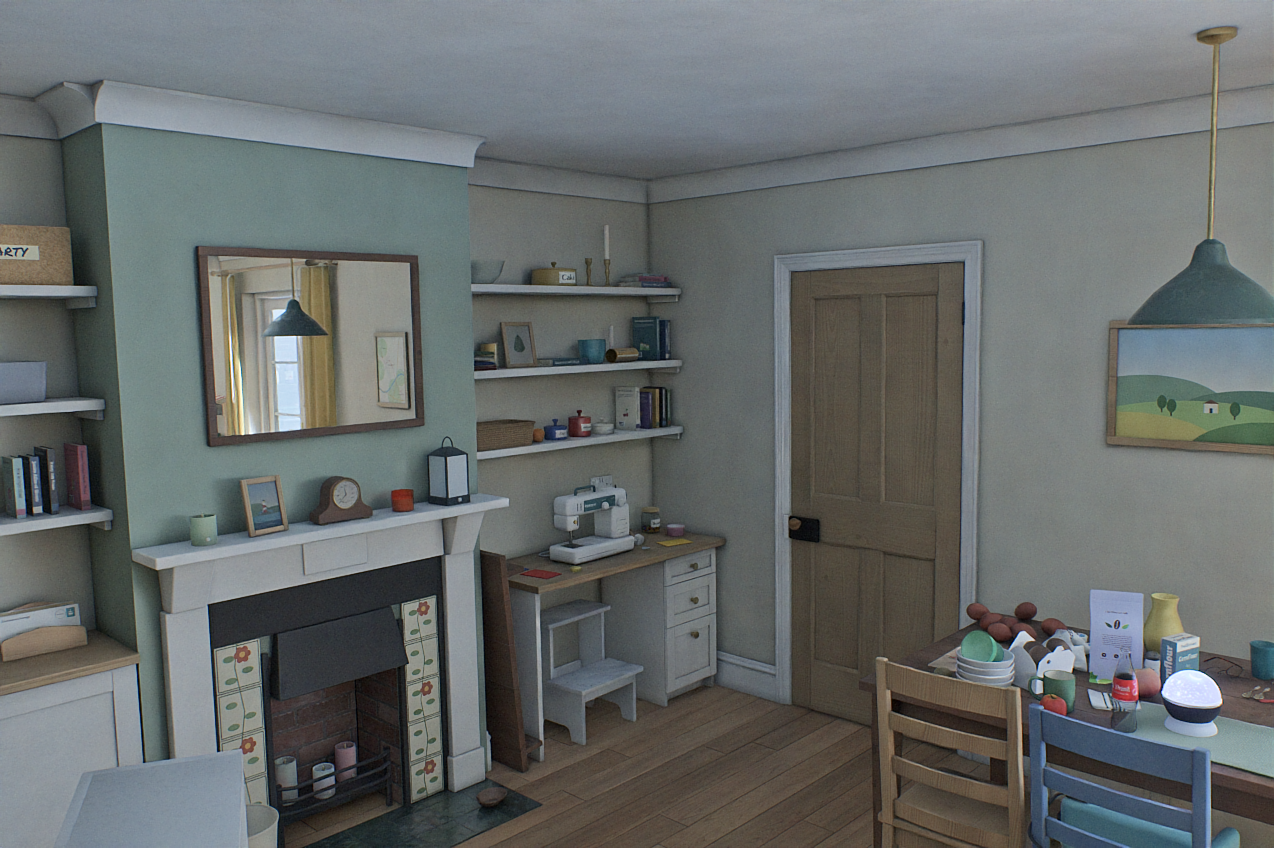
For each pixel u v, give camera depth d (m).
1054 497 3.766
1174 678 2.483
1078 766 2.534
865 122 3.599
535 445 4.320
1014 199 3.775
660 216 5.001
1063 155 3.637
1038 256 3.731
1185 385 3.412
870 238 4.207
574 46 2.558
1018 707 2.384
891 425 4.225
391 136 3.523
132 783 2.270
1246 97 3.180
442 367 3.779
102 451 3.097
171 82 2.837
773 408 4.625
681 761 4.111
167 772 2.325
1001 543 3.924
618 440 4.683
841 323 4.350
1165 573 3.518
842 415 4.386
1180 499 3.464
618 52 2.622
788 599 4.649
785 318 4.525
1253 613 3.338
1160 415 3.475
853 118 3.525
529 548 4.617
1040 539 3.816
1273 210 3.201
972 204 3.889
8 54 2.518
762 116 3.465
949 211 3.956
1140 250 3.486
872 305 4.228
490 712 4.106
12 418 3.074
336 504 3.340
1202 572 3.435
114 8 2.184
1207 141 3.314
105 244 2.935
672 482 5.096
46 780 2.884
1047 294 3.720
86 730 2.955
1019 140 3.720
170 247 3.037
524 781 3.953
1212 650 3.434
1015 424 3.846
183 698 3.092
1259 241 3.236
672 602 4.666
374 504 3.600
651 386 5.028
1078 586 3.732
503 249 4.411
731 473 4.827
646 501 5.172
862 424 4.309
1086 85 3.079
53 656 3.002
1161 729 2.488
